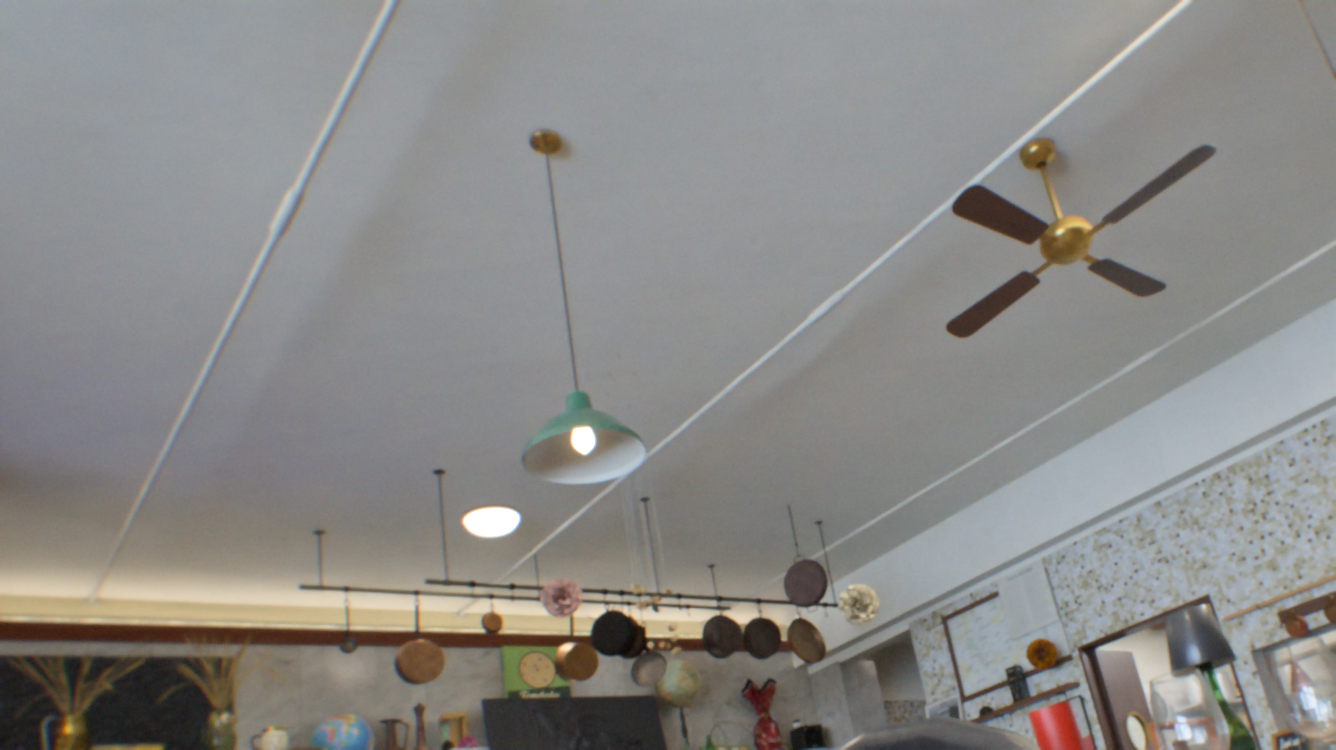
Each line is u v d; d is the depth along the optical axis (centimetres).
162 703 531.2
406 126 310.7
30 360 370.4
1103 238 448.8
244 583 564.7
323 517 529.5
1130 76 359.1
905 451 612.2
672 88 319.6
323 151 293.5
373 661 615.3
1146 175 413.7
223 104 289.6
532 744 639.3
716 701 776.8
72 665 511.7
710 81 320.3
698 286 417.0
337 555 571.0
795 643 630.9
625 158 342.7
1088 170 402.6
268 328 382.8
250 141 303.2
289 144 307.3
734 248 399.4
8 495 447.5
